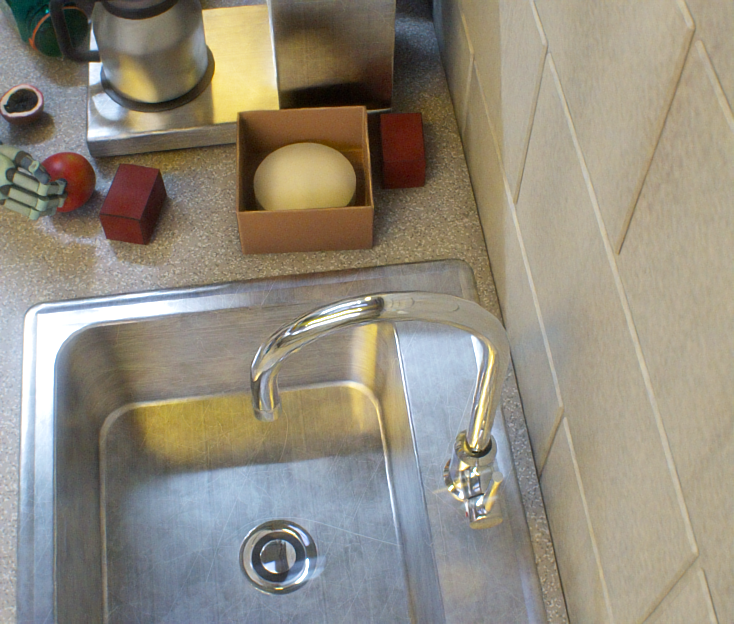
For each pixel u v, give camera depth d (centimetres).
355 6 116.6
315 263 125.3
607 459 85.9
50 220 128.4
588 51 78.9
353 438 132.6
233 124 130.5
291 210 119.3
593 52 77.8
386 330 123.8
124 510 127.5
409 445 116.2
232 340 126.5
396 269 124.4
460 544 107.7
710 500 64.3
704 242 61.3
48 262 125.3
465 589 105.3
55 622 103.4
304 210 119.3
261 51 136.7
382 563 124.4
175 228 127.8
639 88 69.1
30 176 118.8
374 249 126.4
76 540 115.2
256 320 123.9
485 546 107.6
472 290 123.0
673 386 69.0
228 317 122.8
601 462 87.7
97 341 123.0
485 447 103.1
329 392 135.8
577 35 81.2
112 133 129.6
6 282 123.8
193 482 129.4
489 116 117.9
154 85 128.4
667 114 65.8
